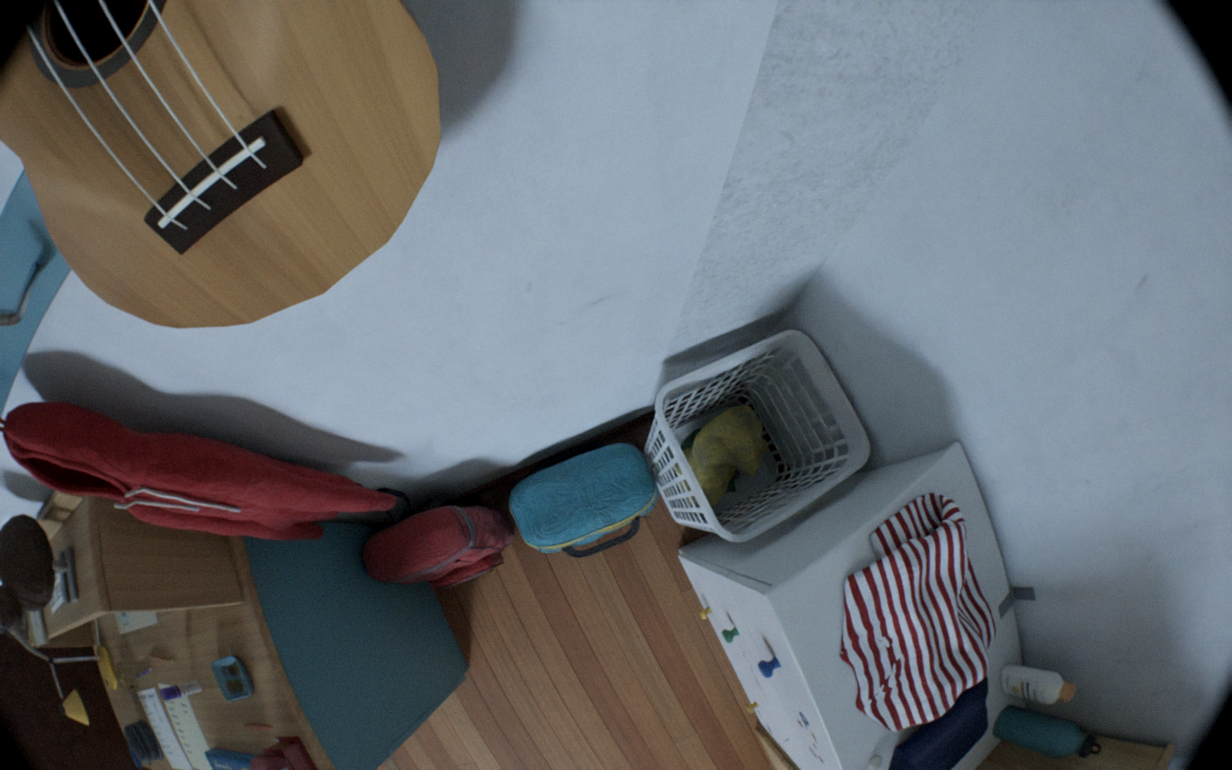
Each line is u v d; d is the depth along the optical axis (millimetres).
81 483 122
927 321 474
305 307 245
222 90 50
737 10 158
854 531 434
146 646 303
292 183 95
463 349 419
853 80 235
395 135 103
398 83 86
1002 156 234
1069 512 269
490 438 742
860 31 178
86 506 159
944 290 419
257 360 256
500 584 1058
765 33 179
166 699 216
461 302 344
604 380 727
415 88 91
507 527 1028
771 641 473
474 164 217
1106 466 205
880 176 416
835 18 166
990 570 395
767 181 357
